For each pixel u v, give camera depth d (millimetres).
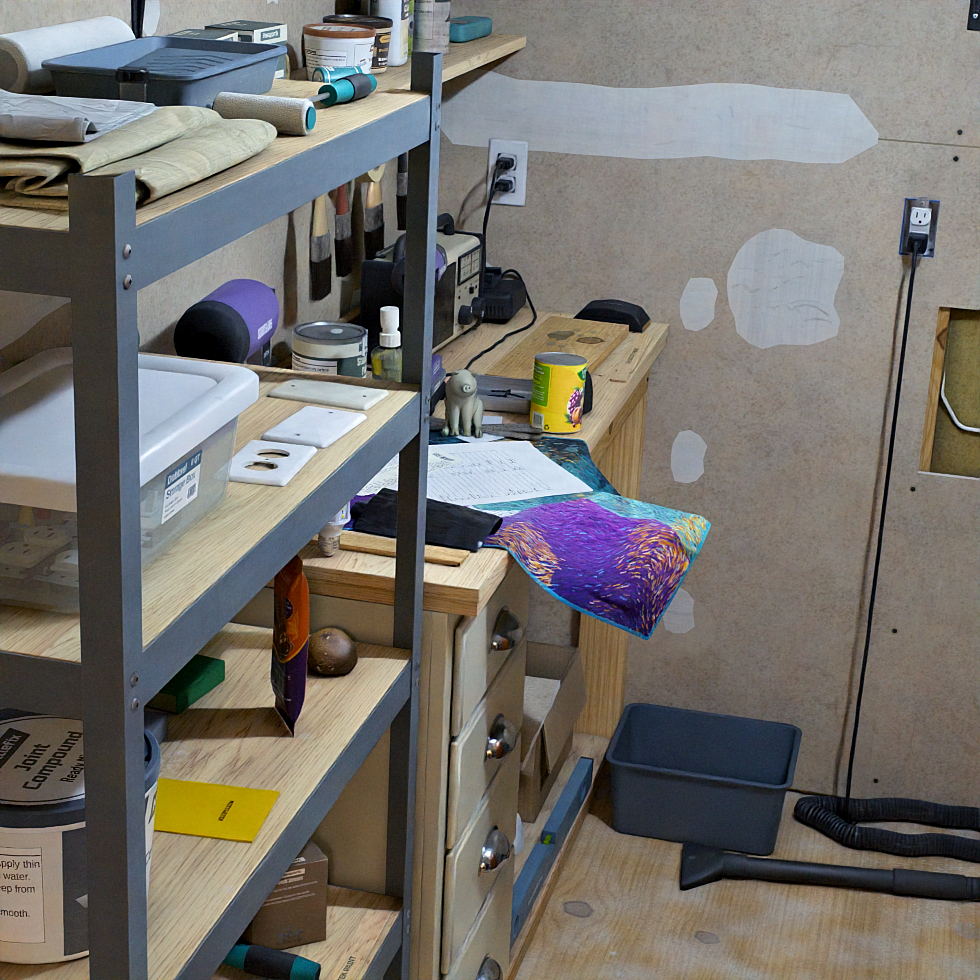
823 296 3330
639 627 2420
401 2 2802
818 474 3432
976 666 3469
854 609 3494
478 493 2518
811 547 3478
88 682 1415
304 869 2210
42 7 2001
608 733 3654
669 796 3411
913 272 3180
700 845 3387
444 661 2256
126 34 2002
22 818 1544
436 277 2790
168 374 1725
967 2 3122
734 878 3341
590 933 3157
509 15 3316
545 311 3456
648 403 3471
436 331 3091
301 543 1773
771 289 3349
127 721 1423
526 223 3424
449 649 2266
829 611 3507
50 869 1569
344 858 2376
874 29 3172
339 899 2342
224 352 2270
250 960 2164
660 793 3413
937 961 3125
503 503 2488
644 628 2424
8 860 1562
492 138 3391
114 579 1382
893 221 3261
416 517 2155
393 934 2295
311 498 1784
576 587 2368
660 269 3388
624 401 3057
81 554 1382
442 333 3121
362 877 2378
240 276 2646
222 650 2216
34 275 1324
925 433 3373
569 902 3244
